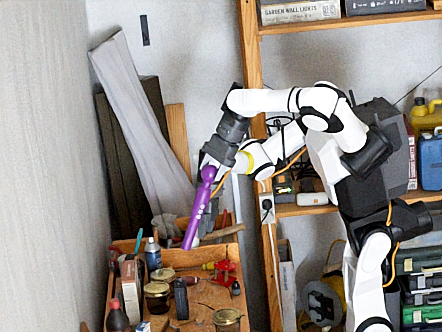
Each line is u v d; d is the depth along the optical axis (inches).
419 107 184.82
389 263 186.88
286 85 190.79
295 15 168.65
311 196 176.78
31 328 103.50
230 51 188.42
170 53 188.18
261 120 171.08
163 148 184.31
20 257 102.47
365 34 188.30
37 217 114.16
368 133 143.48
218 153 143.09
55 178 129.10
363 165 142.55
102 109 182.23
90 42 186.17
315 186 184.92
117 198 185.44
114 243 175.67
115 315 140.16
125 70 181.49
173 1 185.25
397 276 192.55
